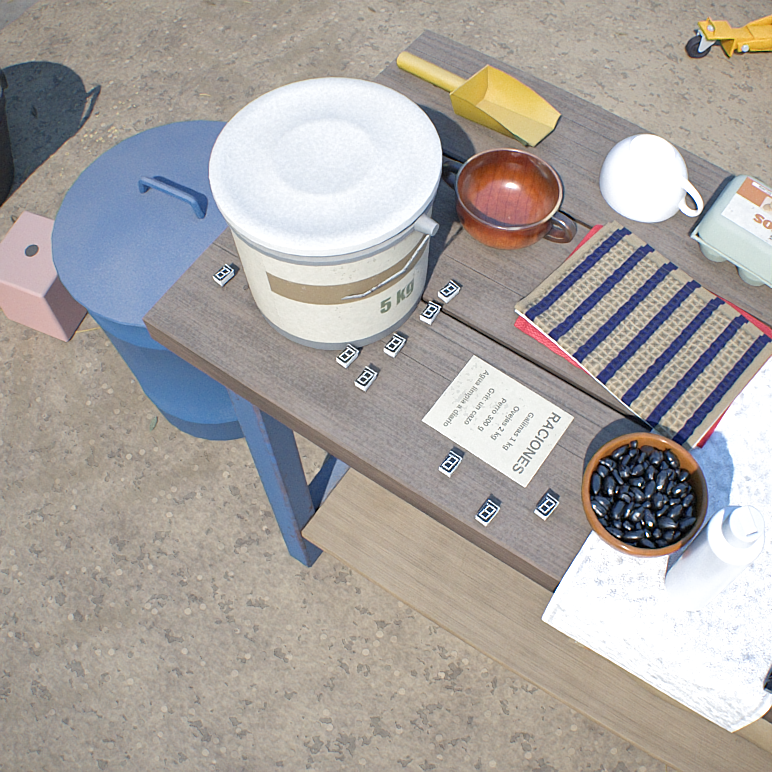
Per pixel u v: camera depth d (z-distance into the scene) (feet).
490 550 2.859
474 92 3.567
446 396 2.995
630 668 2.858
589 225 3.340
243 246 2.730
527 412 2.964
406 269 2.700
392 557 4.821
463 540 4.859
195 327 3.142
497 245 3.159
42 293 5.708
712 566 2.285
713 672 2.543
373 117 2.763
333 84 2.829
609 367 2.985
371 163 2.671
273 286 2.808
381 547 4.848
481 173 3.302
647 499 2.666
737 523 2.174
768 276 3.053
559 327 3.055
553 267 3.238
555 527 2.783
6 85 6.183
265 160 2.686
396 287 2.873
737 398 2.967
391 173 2.652
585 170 3.456
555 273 3.169
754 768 4.218
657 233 3.310
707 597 2.478
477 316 3.144
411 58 3.651
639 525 2.640
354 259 2.602
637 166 3.201
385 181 2.637
